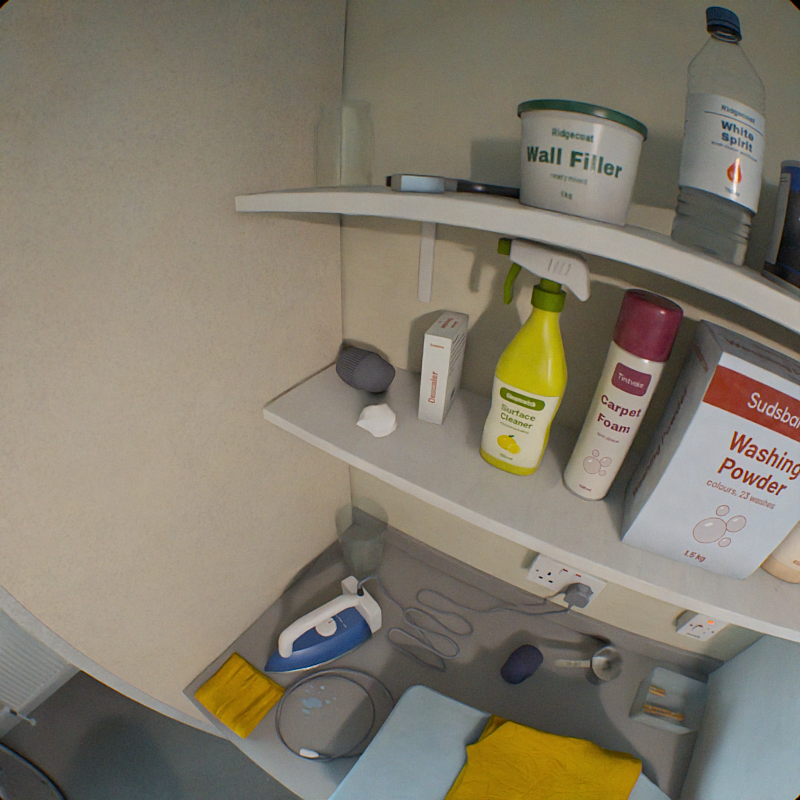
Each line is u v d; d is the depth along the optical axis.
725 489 0.259
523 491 0.418
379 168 0.490
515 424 0.406
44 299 0.238
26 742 0.554
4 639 0.644
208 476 0.505
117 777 0.665
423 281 0.541
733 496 0.256
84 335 0.290
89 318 0.290
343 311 0.663
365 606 0.658
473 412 0.548
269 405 0.542
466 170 0.429
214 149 0.333
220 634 0.619
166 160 0.292
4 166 0.146
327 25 0.350
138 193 0.284
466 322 0.511
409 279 0.559
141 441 0.390
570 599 0.595
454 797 0.358
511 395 0.390
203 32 0.233
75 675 0.998
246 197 0.359
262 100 0.348
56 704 0.822
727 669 0.471
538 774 0.372
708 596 0.275
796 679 0.244
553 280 0.325
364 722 0.545
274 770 0.436
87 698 0.929
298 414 0.527
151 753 0.833
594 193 0.232
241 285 0.452
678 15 0.169
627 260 0.205
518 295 0.479
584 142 0.211
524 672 0.595
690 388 0.277
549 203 0.254
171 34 0.207
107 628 0.376
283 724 0.523
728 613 0.254
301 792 0.405
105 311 0.304
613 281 0.398
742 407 0.224
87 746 0.726
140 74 0.212
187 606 0.523
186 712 0.562
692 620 0.489
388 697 0.593
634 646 0.623
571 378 0.490
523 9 0.265
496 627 0.727
